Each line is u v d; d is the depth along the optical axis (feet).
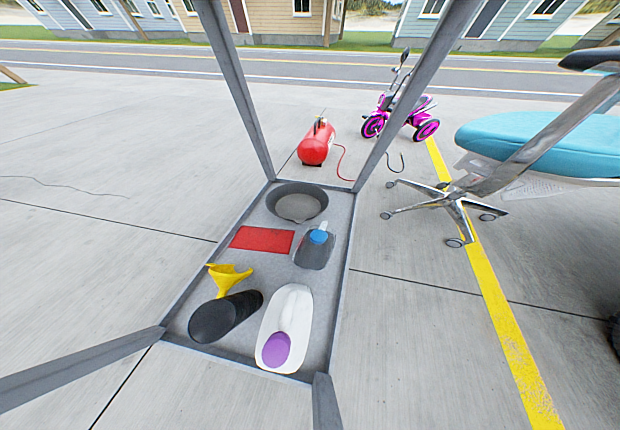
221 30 0.949
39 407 1.361
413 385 1.471
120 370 1.512
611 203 3.081
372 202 3.021
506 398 1.426
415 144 4.577
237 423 1.318
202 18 0.910
